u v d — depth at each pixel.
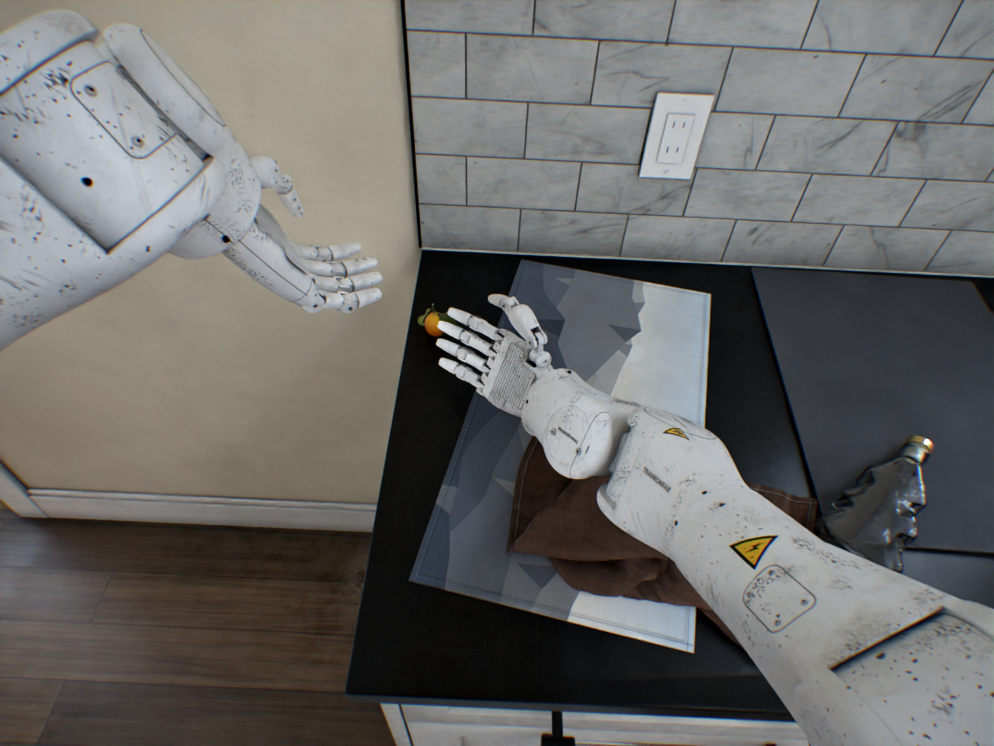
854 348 0.875
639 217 0.929
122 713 1.387
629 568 0.632
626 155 0.856
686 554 0.440
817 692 0.285
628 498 0.529
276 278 0.471
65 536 1.642
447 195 0.912
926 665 0.274
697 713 0.589
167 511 1.629
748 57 0.757
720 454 0.515
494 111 0.816
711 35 0.740
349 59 0.781
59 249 0.278
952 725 0.255
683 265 0.981
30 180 0.278
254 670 1.452
